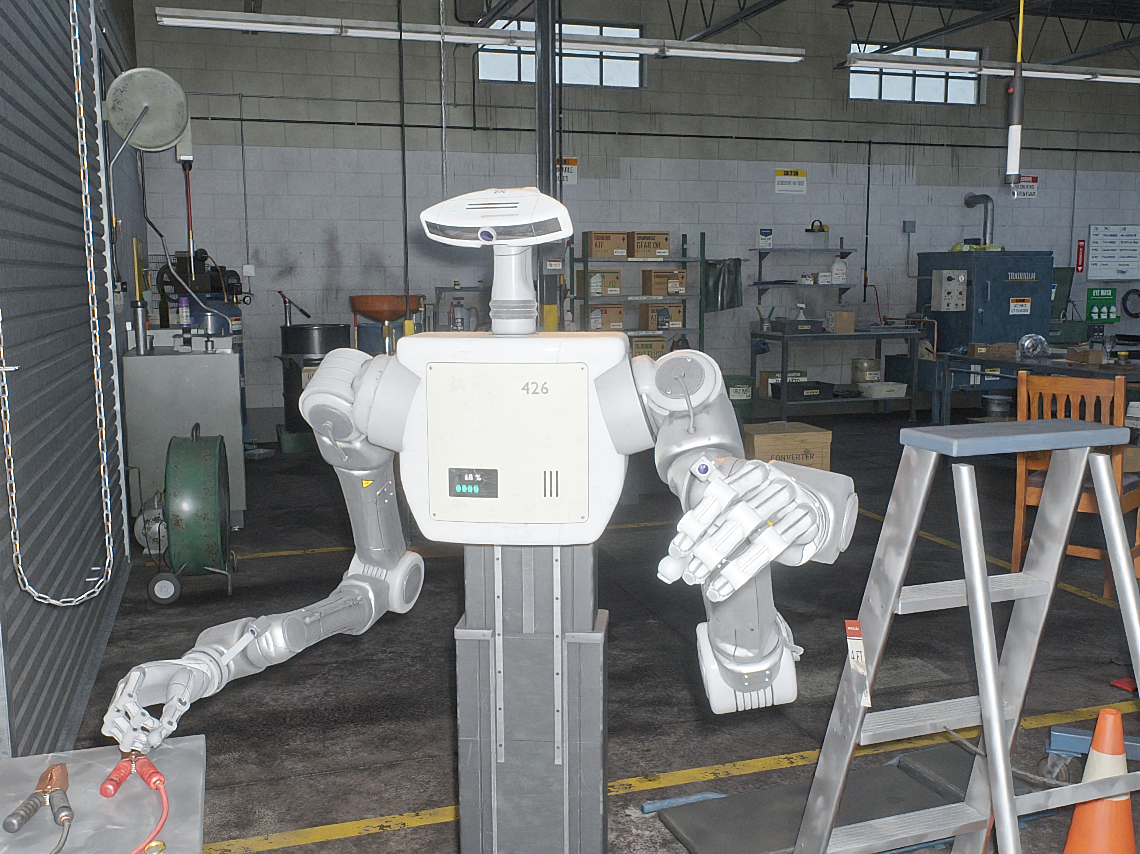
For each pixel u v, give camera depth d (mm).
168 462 4780
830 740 2125
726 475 912
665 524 6283
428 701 3694
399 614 4643
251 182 9142
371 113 9363
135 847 1126
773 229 10672
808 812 2202
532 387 1404
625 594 4915
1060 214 11682
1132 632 1863
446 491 1441
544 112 7093
